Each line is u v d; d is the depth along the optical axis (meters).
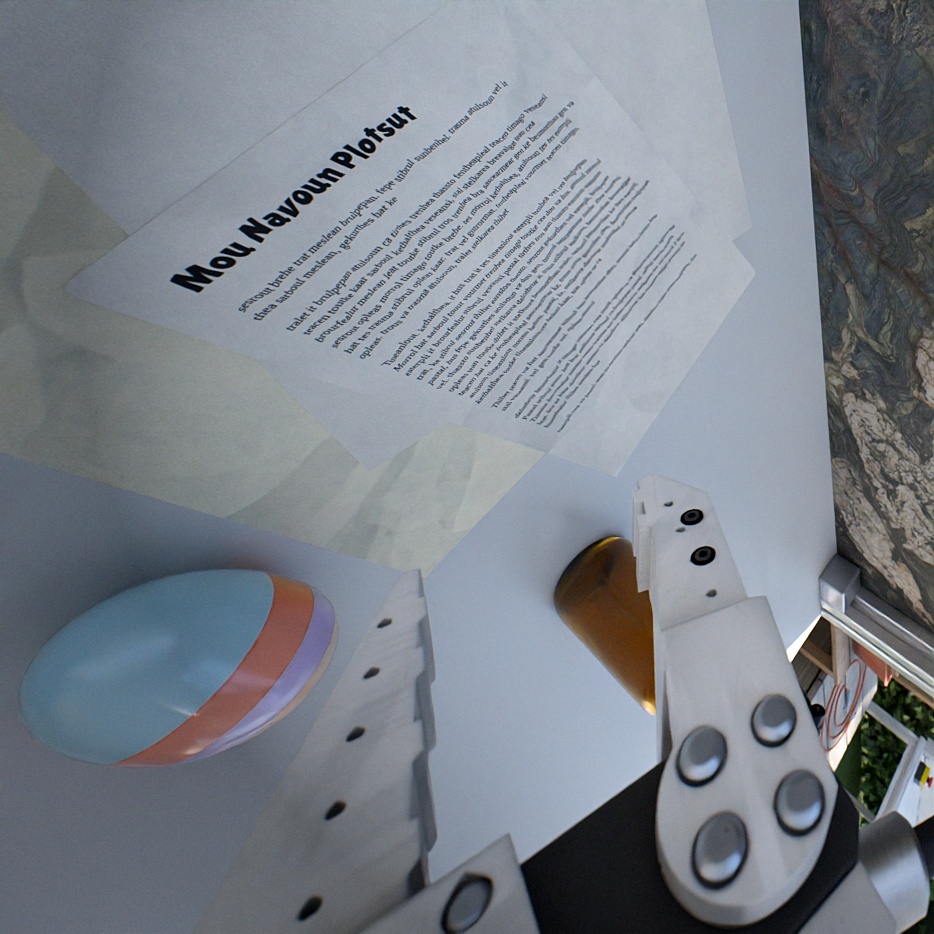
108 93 0.126
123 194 0.131
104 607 0.134
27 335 0.125
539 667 0.285
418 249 0.186
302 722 0.196
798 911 0.060
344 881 0.059
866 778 4.317
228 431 0.159
